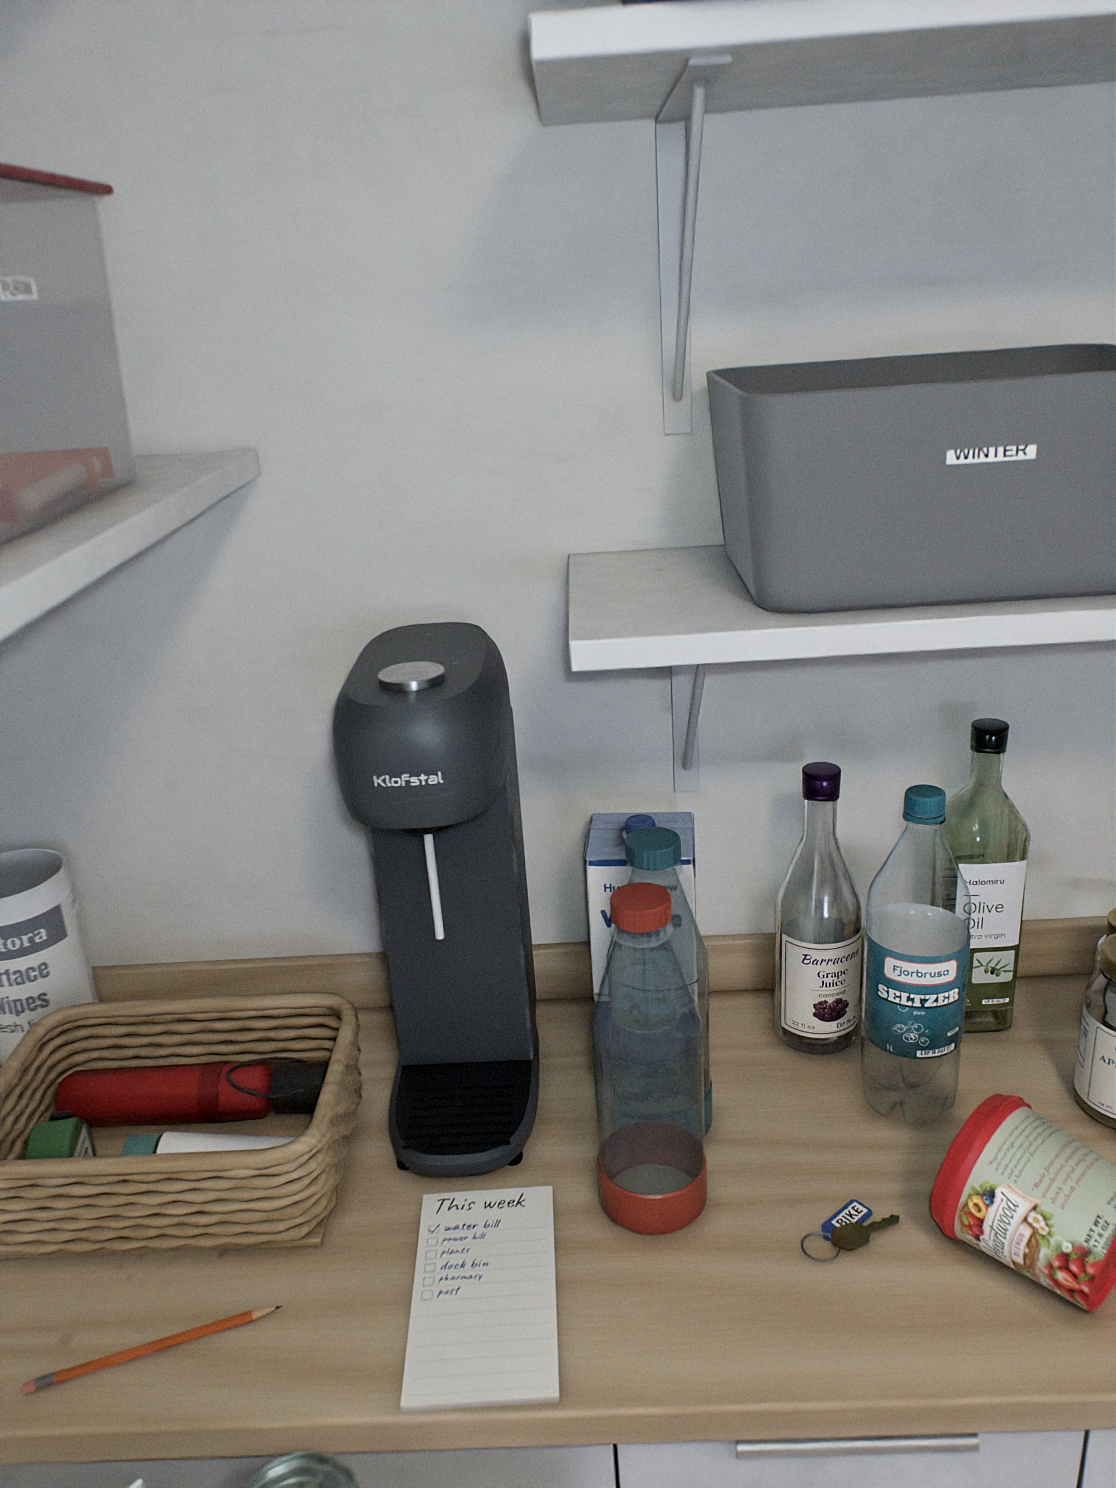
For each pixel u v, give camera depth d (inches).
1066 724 42.65
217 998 41.54
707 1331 31.73
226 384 38.61
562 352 38.06
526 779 43.82
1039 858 44.72
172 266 37.27
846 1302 32.31
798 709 42.59
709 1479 31.72
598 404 38.66
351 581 41.06
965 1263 33.28
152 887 45.82
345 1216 36.58
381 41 34.84
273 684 42.55
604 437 39.06
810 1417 29.62
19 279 26.11
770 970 46.07
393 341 38.02
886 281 37.10
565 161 35.96
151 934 46.63
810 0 24.18
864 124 35.46
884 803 43.96
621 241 36.79
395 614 41.48
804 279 37.12
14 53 35.11
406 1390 30.42
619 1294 33.07
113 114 35.68
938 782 43.60
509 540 40.42
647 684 42.32
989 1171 31.67
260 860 45.29
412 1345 31.70
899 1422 29.63
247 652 42.11
